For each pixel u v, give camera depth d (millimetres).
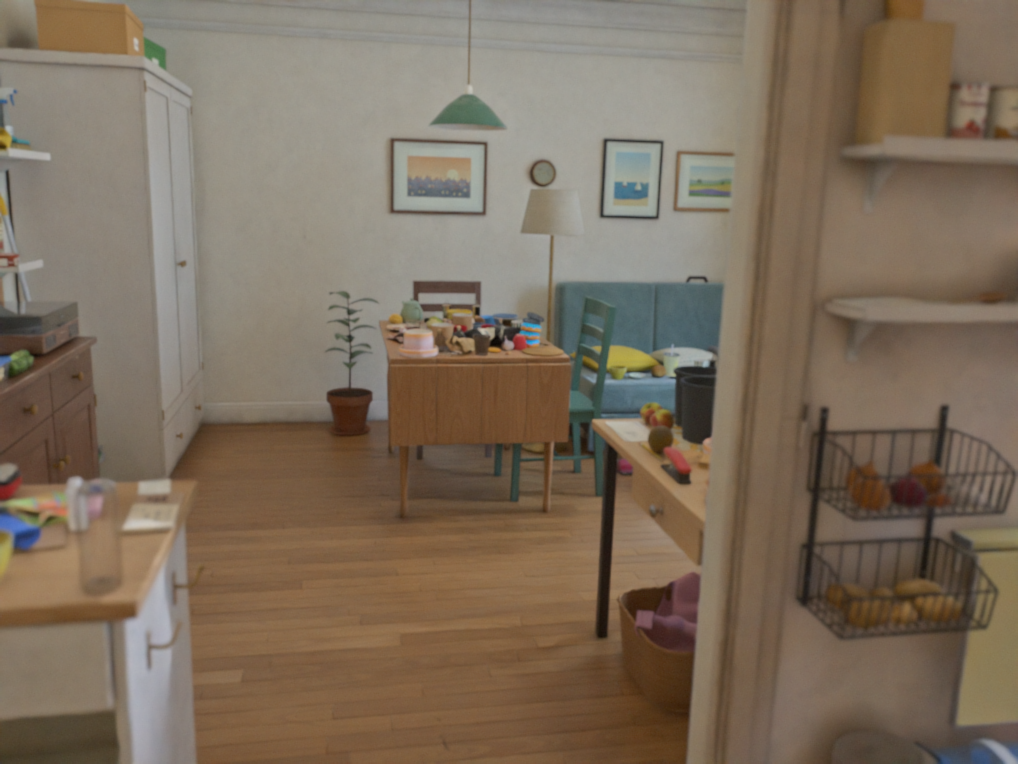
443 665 2704
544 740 2346
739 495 1634
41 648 1266
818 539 1723
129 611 1271
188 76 4987
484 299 5568
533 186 5477
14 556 1407
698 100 5558
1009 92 1503
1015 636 1759
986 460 1629
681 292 5574
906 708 1848
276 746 2290
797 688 1787
